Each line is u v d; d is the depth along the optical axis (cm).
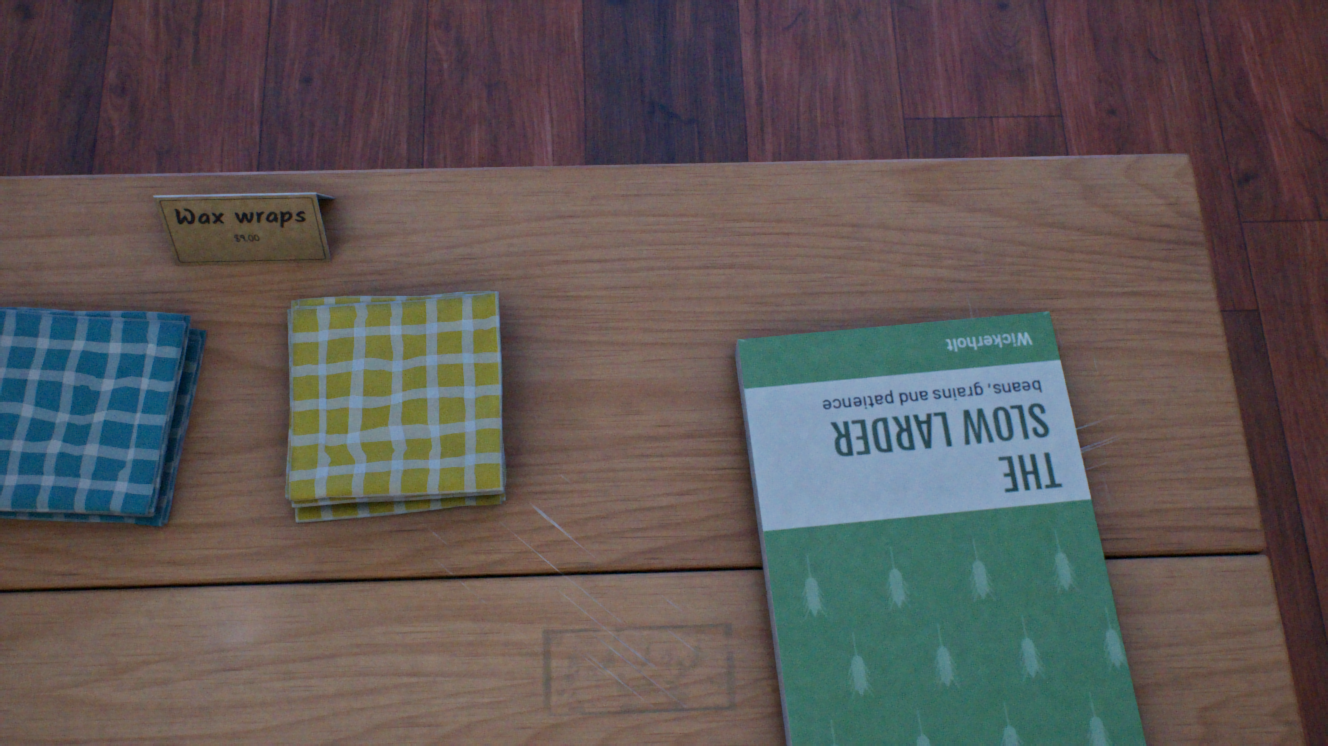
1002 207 67.1
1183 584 60.6
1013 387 61.8
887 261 65.9
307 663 58.5
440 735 57.5
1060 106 159.7
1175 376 64.1
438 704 58.0
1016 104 159.6
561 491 61.4
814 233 66.3
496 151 155.7
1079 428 63.1
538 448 62.1
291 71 158.8
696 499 61.5
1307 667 137.2
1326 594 139.9
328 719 57.7
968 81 160.6
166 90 157.5
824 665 57.2
